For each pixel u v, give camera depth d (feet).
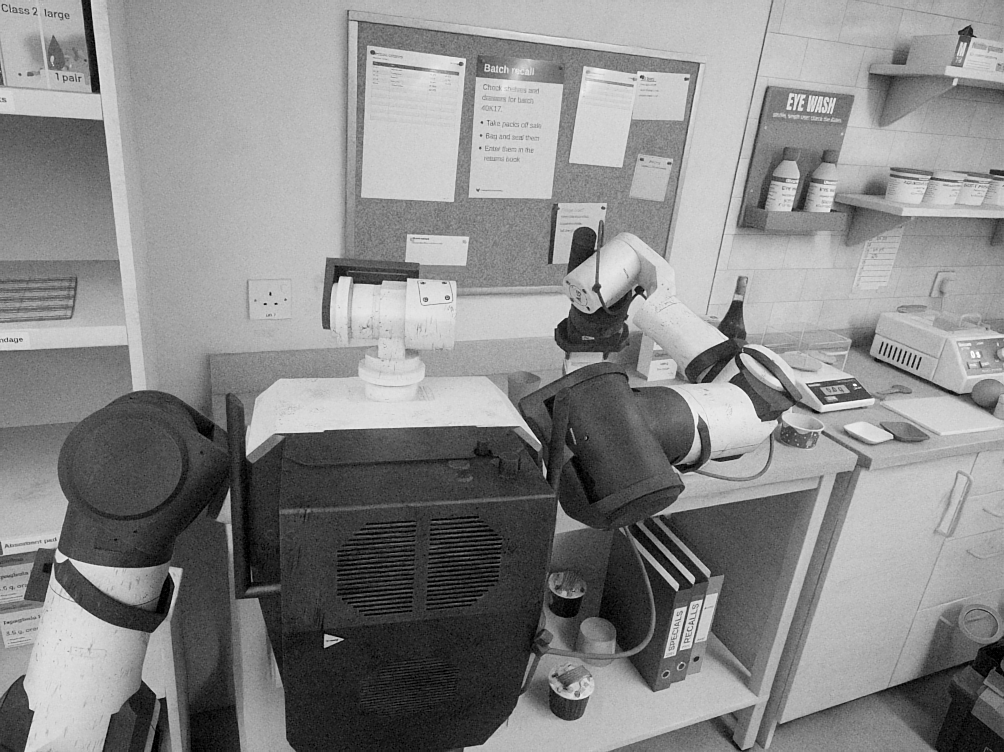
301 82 4.618
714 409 2.590
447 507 1.668
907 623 6.344
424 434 1.989
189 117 4.451
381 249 5.205
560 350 6.118
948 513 5.908
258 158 4.691
